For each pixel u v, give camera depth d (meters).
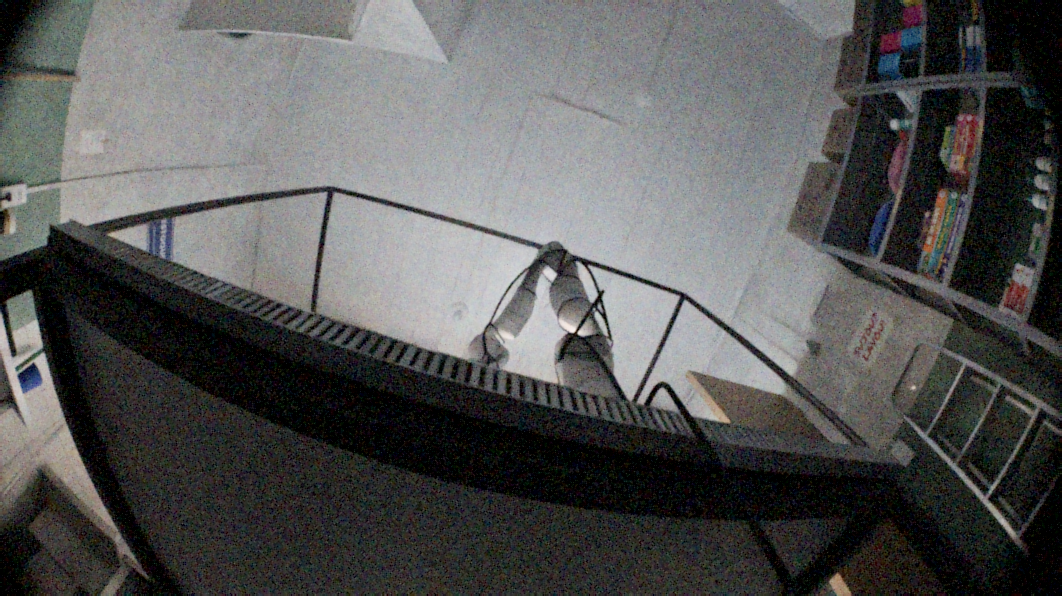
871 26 1.033
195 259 1.764
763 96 2.069
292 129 2.162
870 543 0.717
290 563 0.440
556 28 1.980
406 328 2.651
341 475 0.363
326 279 2.526
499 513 0.378
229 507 0.401
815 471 0.359
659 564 0.425
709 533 0.405
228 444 0.357
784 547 0.439
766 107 2.096
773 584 0.487
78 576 0.525
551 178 2.313
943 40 0.683
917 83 0.817
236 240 2.154
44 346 0.272
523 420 0.318
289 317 0.310
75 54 0.501
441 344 2.691
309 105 2.113
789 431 1.411
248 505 0.395
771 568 0.461
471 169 2.293
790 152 2.195
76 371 0.331
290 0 0.915
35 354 0.650
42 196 0.601
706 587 0.462
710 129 2.177
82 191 0.809
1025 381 0.458
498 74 2.089
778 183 2.279
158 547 0.494
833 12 1.492
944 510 0.660
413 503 0.375
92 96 0.680
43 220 0.636
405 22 1.426
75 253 0.259
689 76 2.060
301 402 0.279
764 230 2.400
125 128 0.931
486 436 0.314
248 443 0.354
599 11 1.930
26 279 0.214
